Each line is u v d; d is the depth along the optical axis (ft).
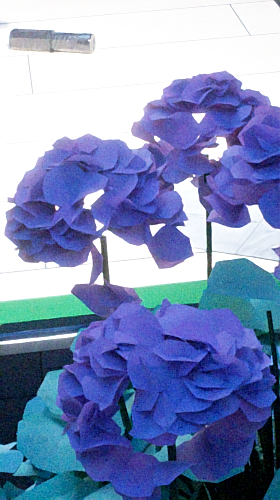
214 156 5.228
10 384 9.053
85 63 6.374
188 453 1.525
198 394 1.365
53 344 4.372
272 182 1.544
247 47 6.473
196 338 1.405
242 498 2.024
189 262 4.402
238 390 1.403
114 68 6.283
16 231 1.676
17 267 4.433
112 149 1.662
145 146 2.155
